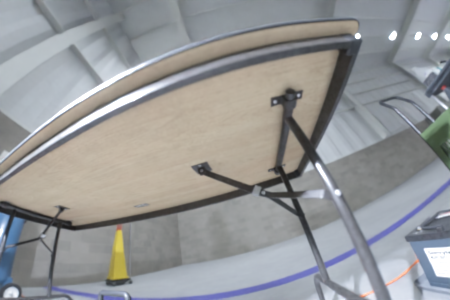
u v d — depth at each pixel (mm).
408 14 6375
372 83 9120
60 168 337
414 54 10016
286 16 7007
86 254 2043
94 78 3667
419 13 6363
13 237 668
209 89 287
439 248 219
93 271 2003
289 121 364
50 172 336
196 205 783
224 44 222
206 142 417
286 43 227
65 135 223
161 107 291
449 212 257
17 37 1343
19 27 1341
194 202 795
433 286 199
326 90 355
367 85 9086
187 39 6476
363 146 6547
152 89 219
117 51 4998
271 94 332
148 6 5304
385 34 8196
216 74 224
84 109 236
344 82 290
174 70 238
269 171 690
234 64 217
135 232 3651
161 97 273
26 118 1660
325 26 217
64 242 1738
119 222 795
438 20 6551
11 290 440
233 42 222
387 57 10164
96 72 3587
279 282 1024
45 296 371
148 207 739
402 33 7639
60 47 2169
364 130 7041
